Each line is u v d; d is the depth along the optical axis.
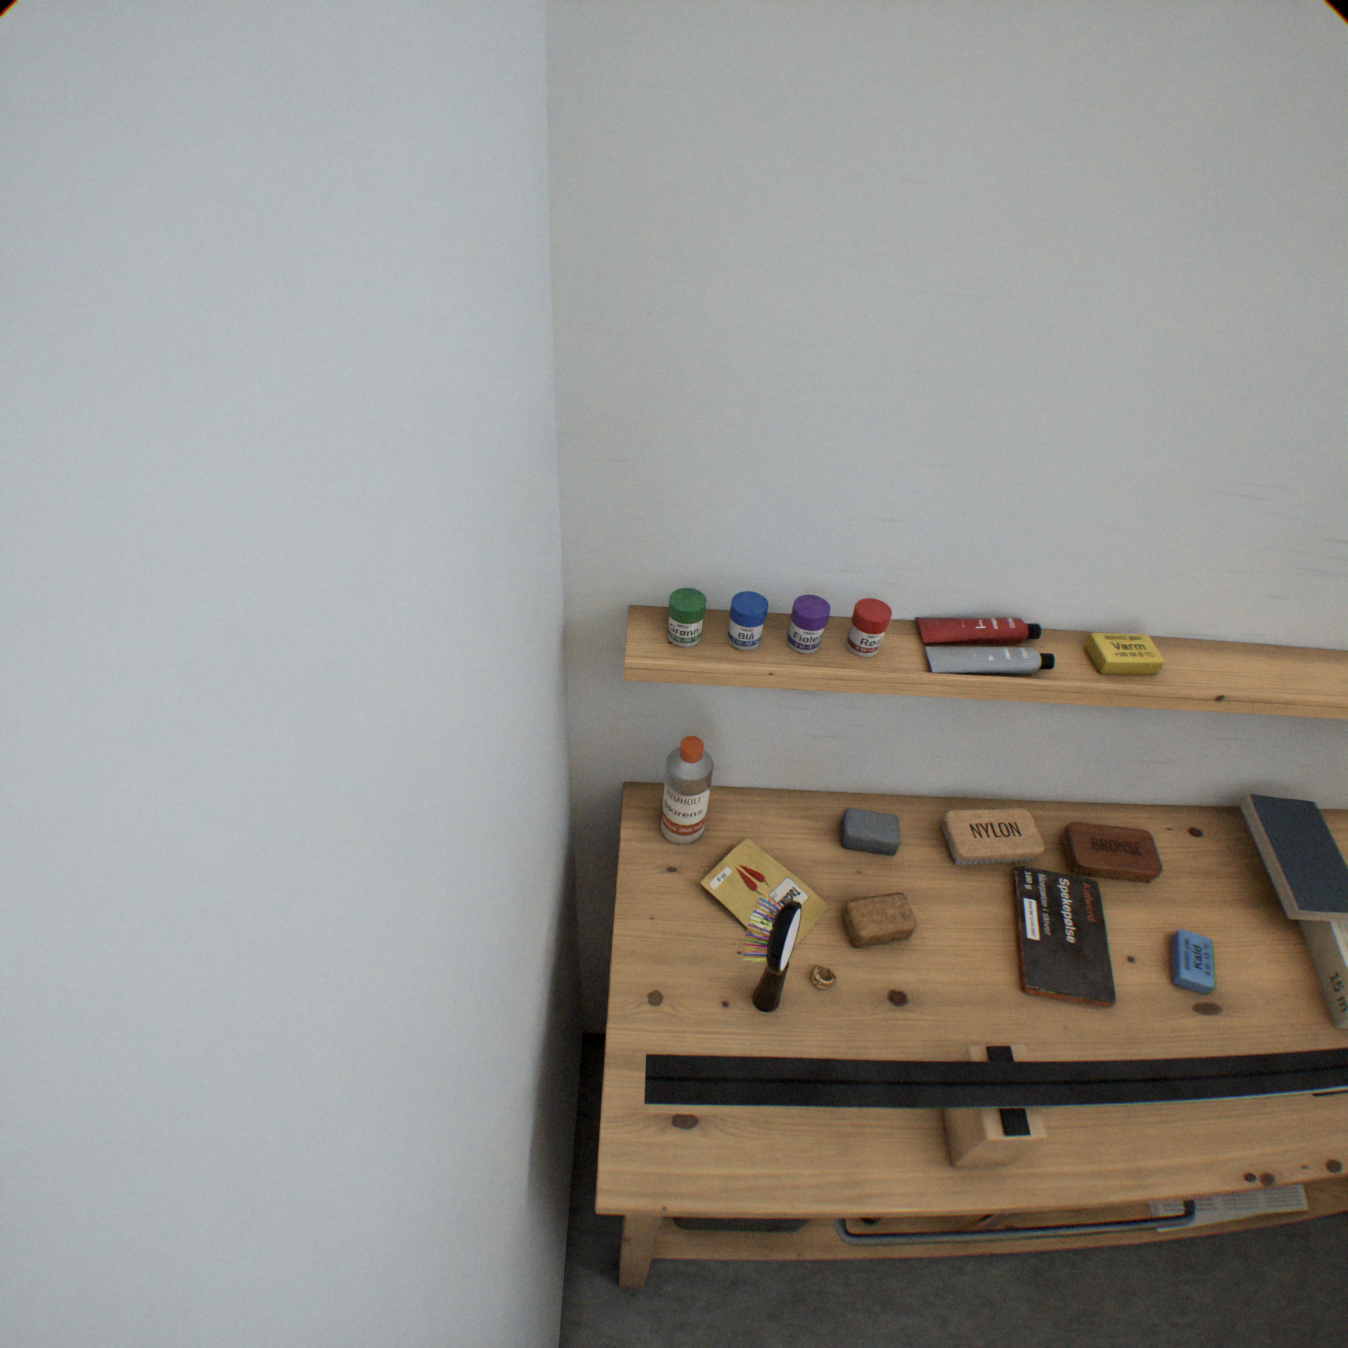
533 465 0.598
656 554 0.817
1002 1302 1.371
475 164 0.355
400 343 0.274
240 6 0.144
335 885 0.242
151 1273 0.138
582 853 1.210
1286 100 0.503
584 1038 1.696
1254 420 0.693
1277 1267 1.390
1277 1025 0.876
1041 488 0.754
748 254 0.612
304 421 0.202
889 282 0.624
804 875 0.995
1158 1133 0.789
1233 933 0.963
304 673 0.213
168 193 0.132
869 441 0.724
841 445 0.728
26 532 0.108
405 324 0.277
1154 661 0.819
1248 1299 1.351
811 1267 1.410
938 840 1.043
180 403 0.145
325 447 0.217
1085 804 1.099
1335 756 1.032
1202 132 0.529
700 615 0.793
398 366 0.274
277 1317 0.195
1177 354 0.654
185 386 0.146
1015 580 0.833
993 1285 1.392
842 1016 0.872
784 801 1.073
